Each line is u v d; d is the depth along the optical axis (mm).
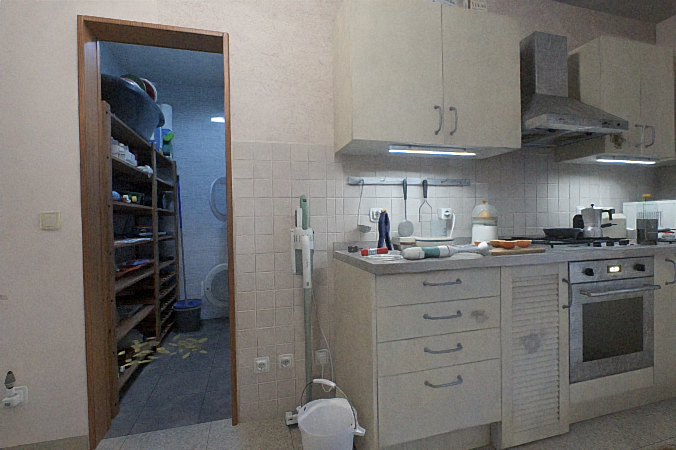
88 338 1483
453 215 1882
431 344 1325
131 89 2027
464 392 1369
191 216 3497
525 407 1461
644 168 2473
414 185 1943
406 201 1931
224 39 1633
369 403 1300
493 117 1698
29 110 1430
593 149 1975
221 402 1882
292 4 1746
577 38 2289
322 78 1794
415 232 1948
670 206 2053
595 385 1571
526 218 2171
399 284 1284
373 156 1872
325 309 1802
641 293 1650
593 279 1559
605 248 1602
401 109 1555
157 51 2792
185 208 3481
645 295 1658
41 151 1444
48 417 1457
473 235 1871
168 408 1828
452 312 1350
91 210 1526
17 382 1425
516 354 1455
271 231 1720
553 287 1498
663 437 1495
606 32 2365
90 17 1476
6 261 1412
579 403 1630
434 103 1603
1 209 1406
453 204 2018
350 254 1581
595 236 1791
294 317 1757
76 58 1477
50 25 1448
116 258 2803
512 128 1731
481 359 1391
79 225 1486
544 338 1487
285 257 1741
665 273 1701
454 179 2001
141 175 2506
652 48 2020
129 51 2779
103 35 1599
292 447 1494
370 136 1513
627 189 2424
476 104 1669
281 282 1736
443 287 1338
